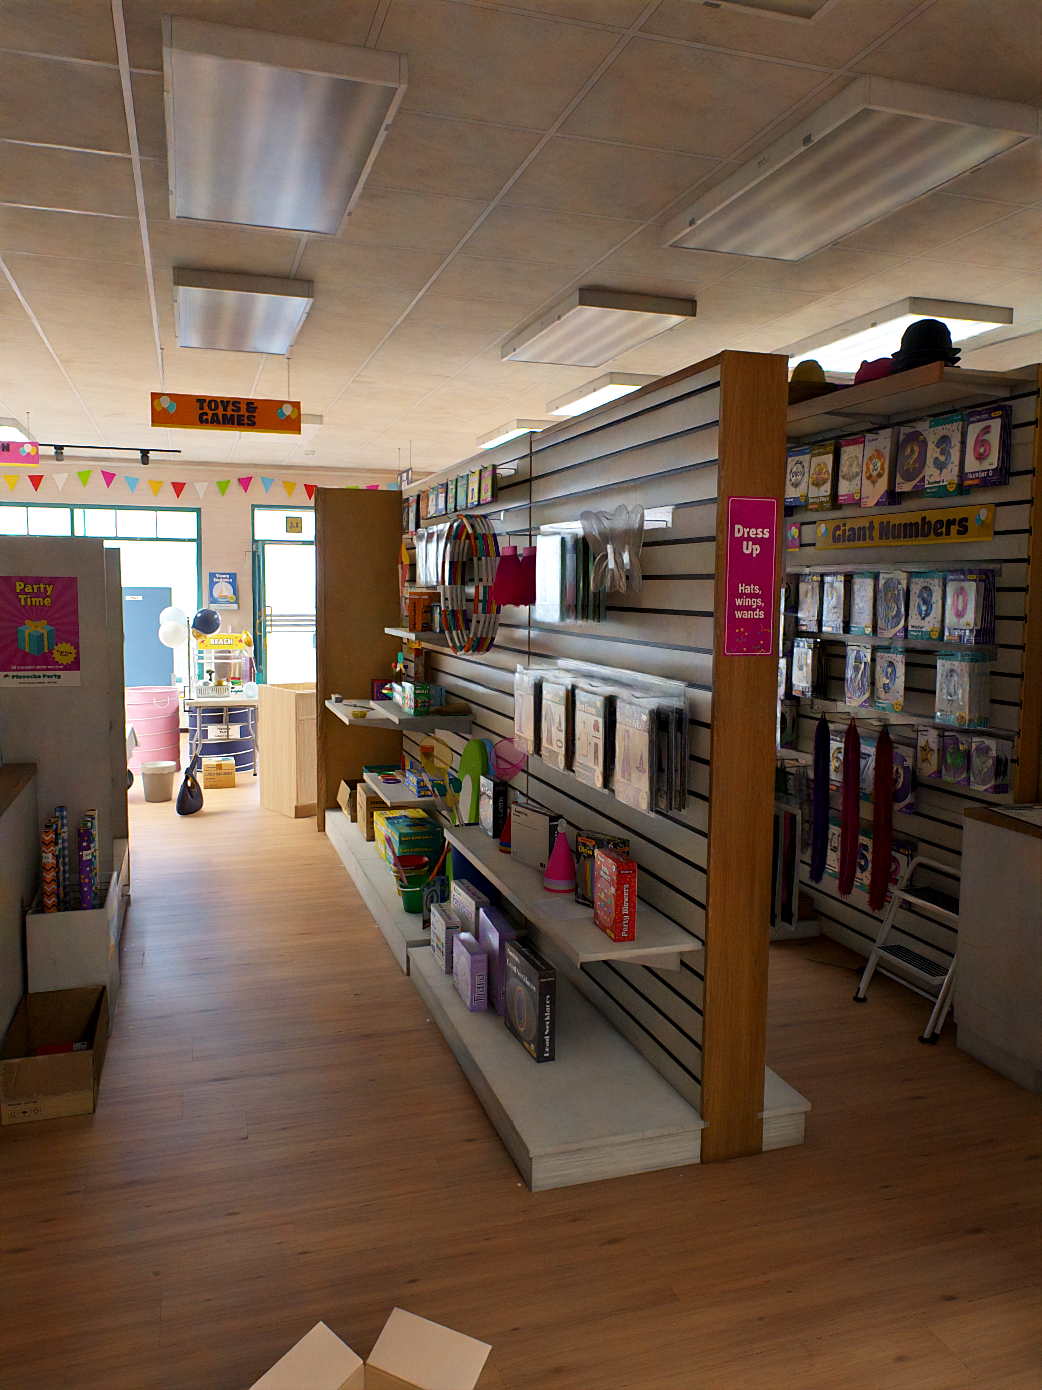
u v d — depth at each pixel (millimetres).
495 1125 3039
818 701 4747
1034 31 2524
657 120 3023
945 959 3978
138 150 3268
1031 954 3270
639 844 3230
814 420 4361
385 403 7751
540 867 3526
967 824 3529
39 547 3919
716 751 2752
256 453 10775
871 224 3643
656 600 3077
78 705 4013
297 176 3276
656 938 2869
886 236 3993
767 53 2639
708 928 2797
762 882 2834
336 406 7901
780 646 4863
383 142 3191
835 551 4600
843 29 2523
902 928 4216
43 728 3983
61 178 3501
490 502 4365
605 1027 3448
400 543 6673
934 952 4037
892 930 4277
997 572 3680
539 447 4063
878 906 4109
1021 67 2697
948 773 3842
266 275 4575
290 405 6268
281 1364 1856
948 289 4685
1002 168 3341
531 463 4217
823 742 4453
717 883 2791
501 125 3066
